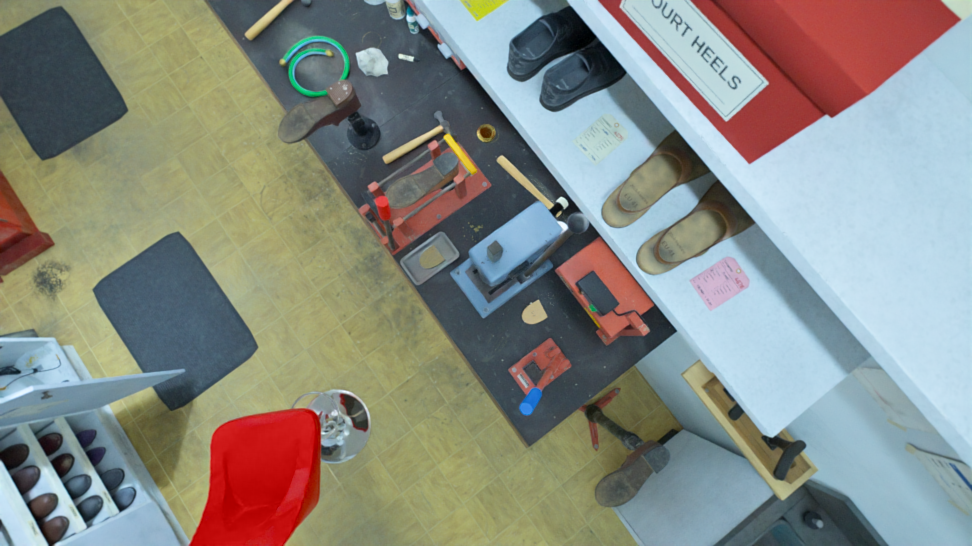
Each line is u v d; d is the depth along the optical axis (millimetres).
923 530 959
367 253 2297
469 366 1351
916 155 419
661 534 1513
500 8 731
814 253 405
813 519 1272
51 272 2278
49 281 2270
